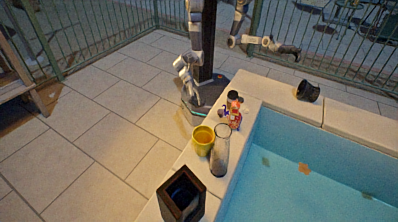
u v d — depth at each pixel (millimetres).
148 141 1559
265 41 1299
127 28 3272
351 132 969
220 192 721
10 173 1317
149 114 1783
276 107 1108
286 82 2255
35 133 1575
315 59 2707
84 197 1219
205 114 1545
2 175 1306
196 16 1126
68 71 2254
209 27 1446
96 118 1721
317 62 2645
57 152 1452
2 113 1722
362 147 969
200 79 1669
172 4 4404
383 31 3161
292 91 1203
